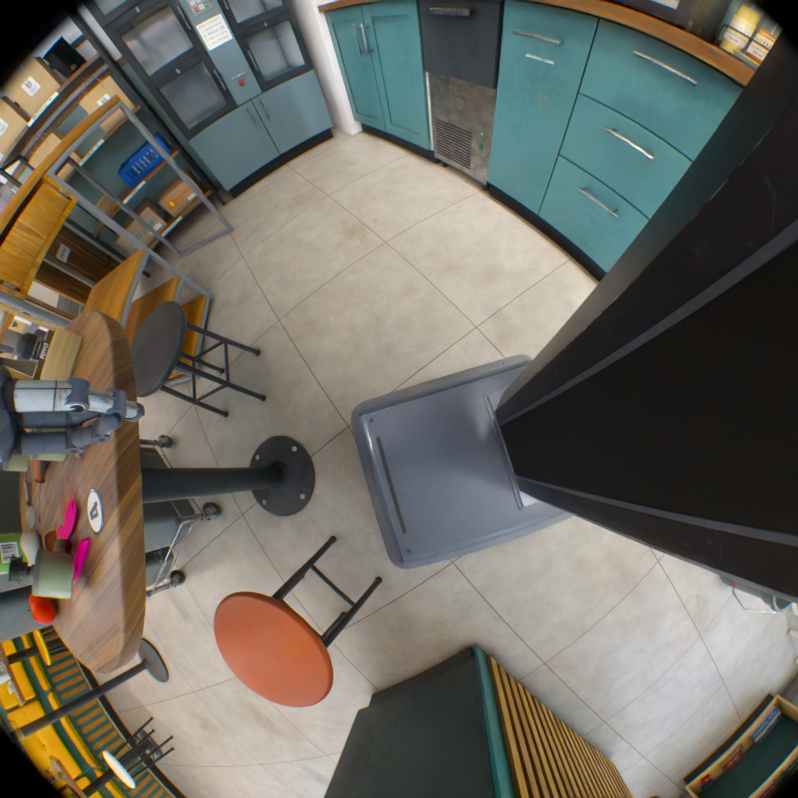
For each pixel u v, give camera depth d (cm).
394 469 61.1
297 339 100.1
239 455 93.3
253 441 93.8
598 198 63.1
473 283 97.6
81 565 14.6
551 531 78.1
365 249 106.0
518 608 73.7
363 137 130.0
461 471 59.6
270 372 98.6
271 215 119.9
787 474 5.1
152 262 131.1
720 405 8.6
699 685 50.5
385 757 37.3
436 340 94.3
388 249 104.7
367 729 50.6
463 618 74.9
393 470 61.0
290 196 121.9
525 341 91.2
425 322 96.0
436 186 111.3
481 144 82.8
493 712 41.9
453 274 99.2
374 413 64.1
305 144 128.2
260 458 91.1
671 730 45.7
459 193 109.0
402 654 73.6
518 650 70.1
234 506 89.5
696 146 27.5
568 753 38.3
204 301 105.3
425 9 35.7
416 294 98.8
